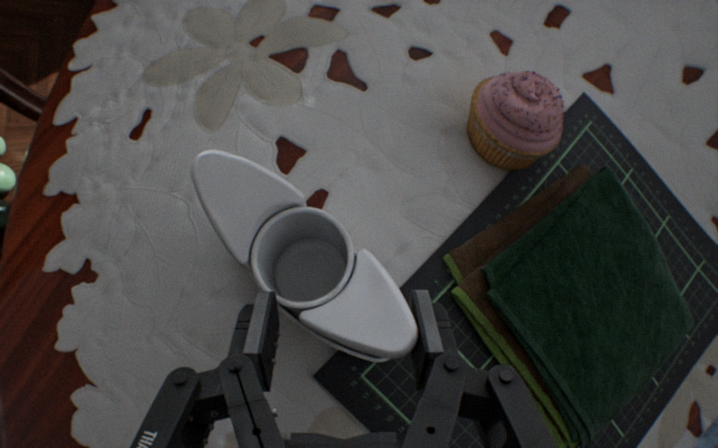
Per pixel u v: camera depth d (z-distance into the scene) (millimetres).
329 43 242
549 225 219
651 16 252
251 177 158
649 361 219
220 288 232
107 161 234
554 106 184
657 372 234
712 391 238
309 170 237
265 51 241
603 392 216
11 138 1015
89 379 227
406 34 244
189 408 120
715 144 249
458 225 238
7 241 231
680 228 240
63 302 230
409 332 145
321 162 237
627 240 218
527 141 199
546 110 184
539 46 247
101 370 228
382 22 244
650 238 219
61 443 225
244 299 233
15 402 226
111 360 229
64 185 233
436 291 233
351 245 171
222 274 233
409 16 245
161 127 236
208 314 232
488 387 125
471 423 230
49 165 234
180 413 115
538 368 217
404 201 238
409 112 241
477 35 246
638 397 233
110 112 236
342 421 231
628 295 219
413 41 244
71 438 226
